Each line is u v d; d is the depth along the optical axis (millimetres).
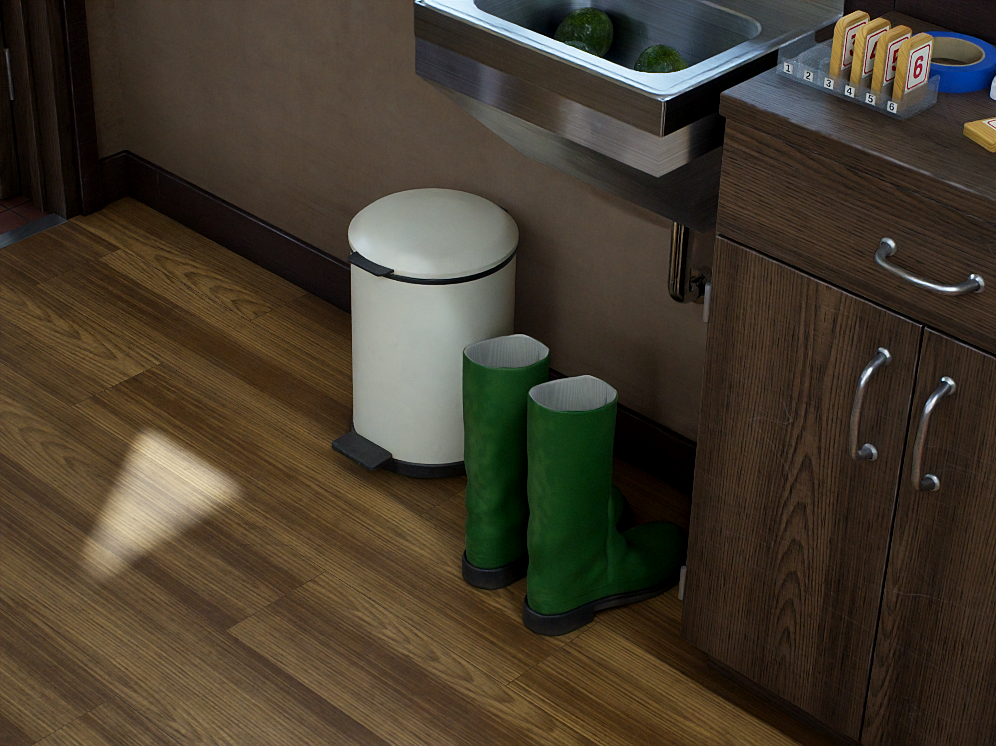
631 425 3175
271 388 3368
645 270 3043
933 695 2458
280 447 3229
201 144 3700
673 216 2620
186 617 2879
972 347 2223
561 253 3154
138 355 3442
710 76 2420
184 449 3218
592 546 2818
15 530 3036
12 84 3770
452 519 3083
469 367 2760
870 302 2297
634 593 2913
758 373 2455
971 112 2292
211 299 3599
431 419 3112
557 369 3263
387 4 3213
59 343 3468
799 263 2345
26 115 3758
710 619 2682
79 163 3778
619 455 3220
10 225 3803
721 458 2554
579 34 2683
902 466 2362
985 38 2467
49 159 3784
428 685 2772
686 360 3055
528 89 2513
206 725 2697
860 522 2432
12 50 3730
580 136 2482
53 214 3839
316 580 2954
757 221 2365
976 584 2345
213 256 3724
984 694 2400
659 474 3173
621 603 2909
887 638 2474
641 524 3007
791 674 2615
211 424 3277
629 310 3099
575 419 2670
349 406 3329
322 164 3479
